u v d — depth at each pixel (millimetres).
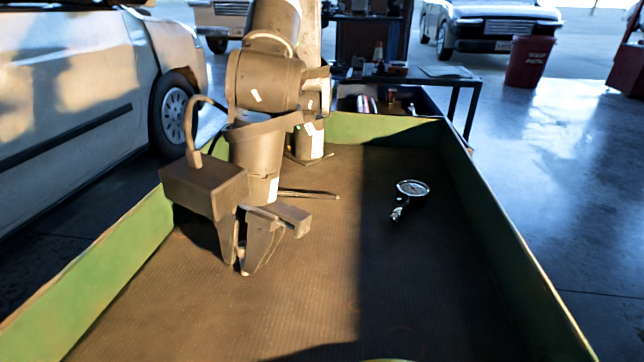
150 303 374
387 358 321
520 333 348
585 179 2455
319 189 599
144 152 2384
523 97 4475
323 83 617
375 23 5298
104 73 1743
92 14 1686
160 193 457
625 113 3911
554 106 4121
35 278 1527
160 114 2315
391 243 471
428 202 567
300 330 347
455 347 333
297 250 455
